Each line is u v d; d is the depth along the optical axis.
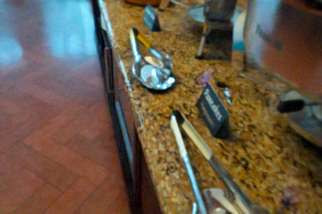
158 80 0.570
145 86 0.557
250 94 0.541
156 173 0.397
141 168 0.960
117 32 0.765
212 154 0.388
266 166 0.400
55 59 2.552
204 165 0.399
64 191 1.442
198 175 0.385
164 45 0.706
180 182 0.375
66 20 3.309
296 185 0.374
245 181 0.378
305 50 0.271
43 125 1.840
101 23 2.060
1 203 1.382
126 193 1.415
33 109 1.971
